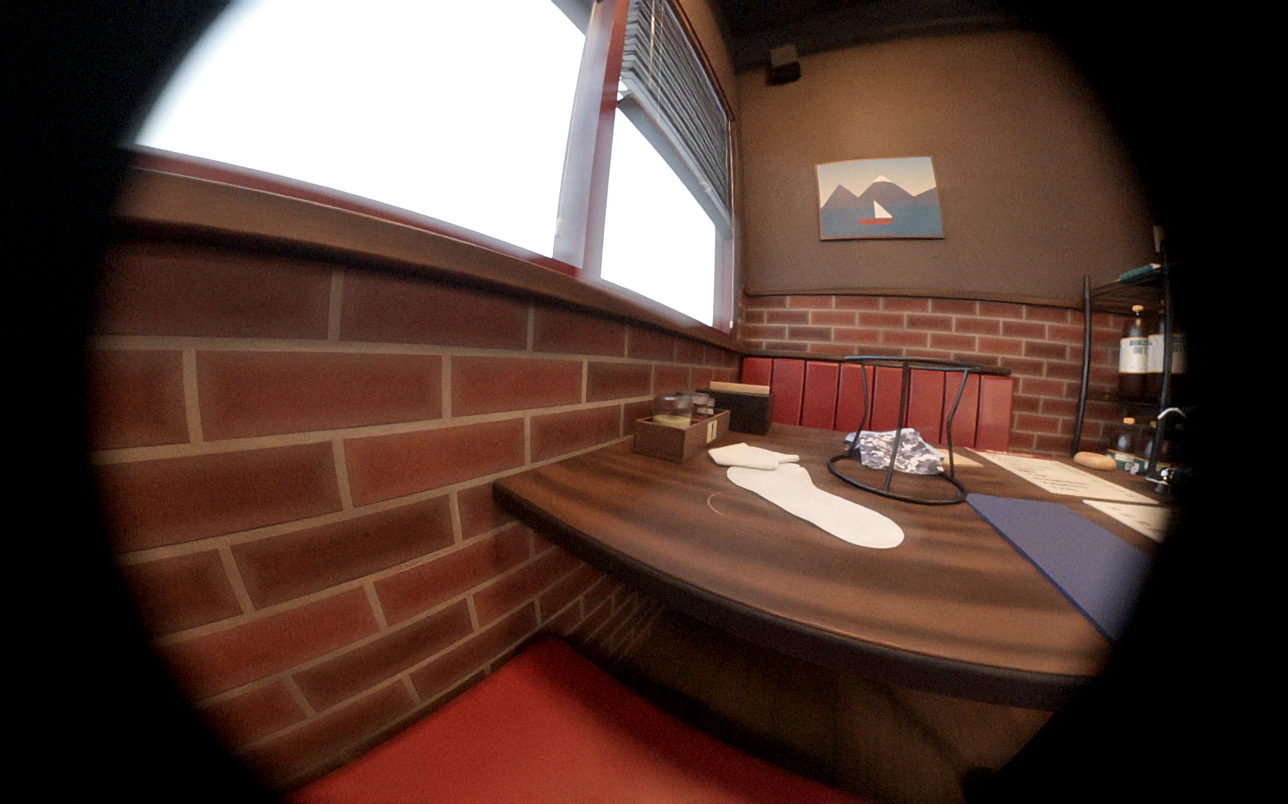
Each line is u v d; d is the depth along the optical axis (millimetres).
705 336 756
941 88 657
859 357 332
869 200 951
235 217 85
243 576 104
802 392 1101
